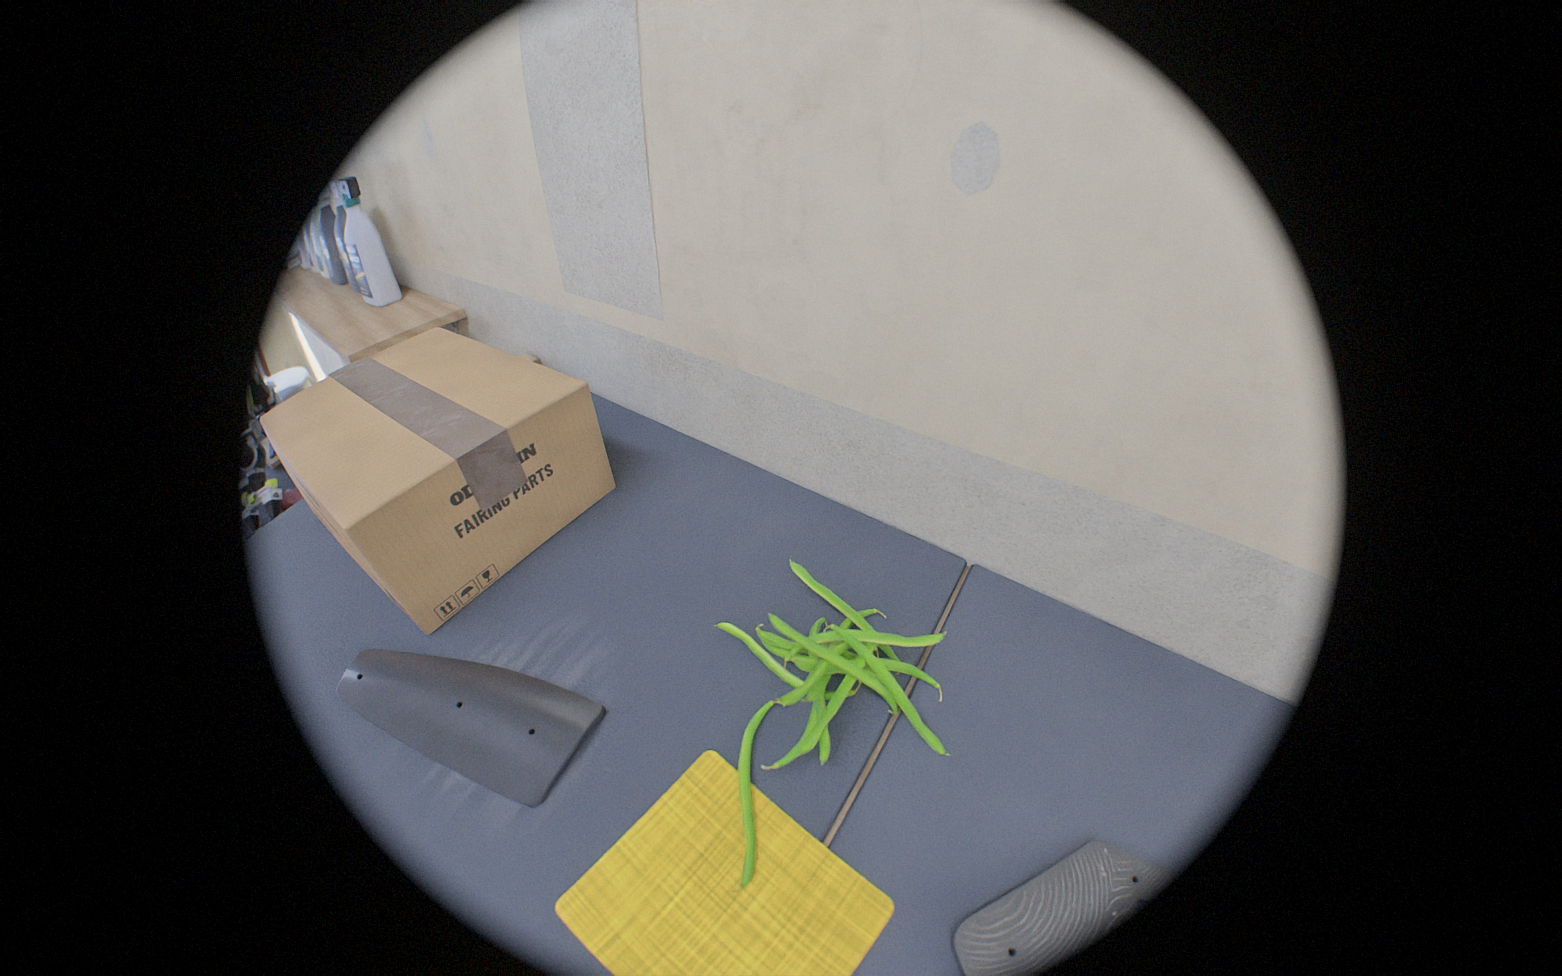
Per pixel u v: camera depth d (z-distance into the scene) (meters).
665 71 0.377
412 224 0.779
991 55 0.258
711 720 0.355
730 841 0.291
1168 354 0.297
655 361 0.601
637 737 0.342
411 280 0.905
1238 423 0.291
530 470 0.434
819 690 0.338
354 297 0.900
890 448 0.472
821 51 0.308
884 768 0.332
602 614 0.422
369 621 0.398
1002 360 0.365
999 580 0.466
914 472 0.471
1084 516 0.395
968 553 0.489
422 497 0.350
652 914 0.255
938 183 0.320
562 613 0.421
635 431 0.639
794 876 0.276
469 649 0.387
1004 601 0.447
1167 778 0.318
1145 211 0.261
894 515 0.518
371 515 0.317
